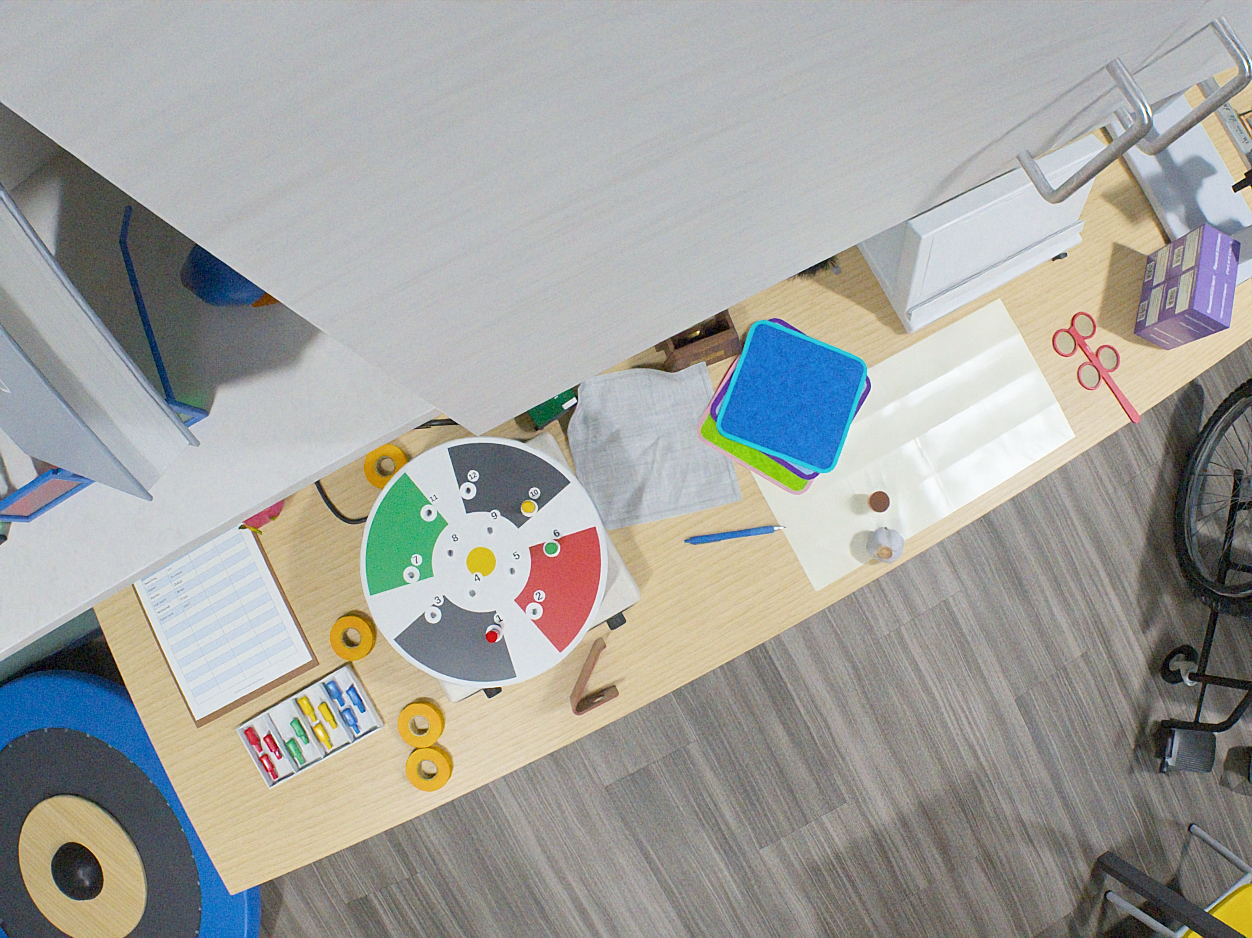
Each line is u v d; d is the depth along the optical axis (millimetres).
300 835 1017
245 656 1043
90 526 383
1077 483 1827
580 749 1756
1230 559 1643
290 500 1072
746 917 1707
